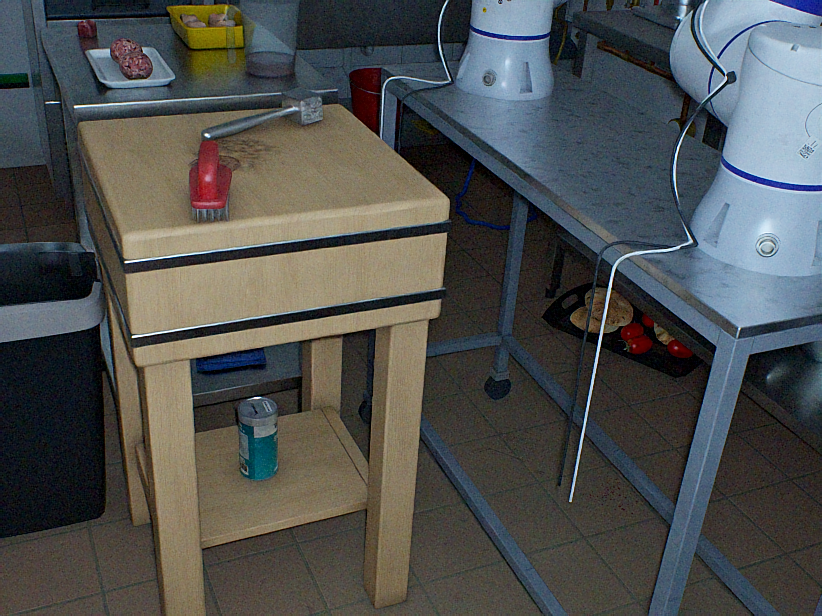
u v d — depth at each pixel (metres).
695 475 1.223
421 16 3.507
